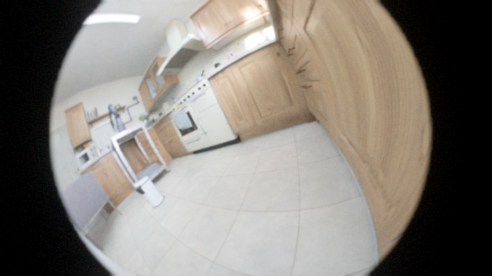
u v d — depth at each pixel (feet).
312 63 1.202
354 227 0.507
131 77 6.415
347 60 0.451
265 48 2.794
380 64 0.179
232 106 4.013
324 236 0.667
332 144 1.965
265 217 1.329
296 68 2.493
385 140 0.287
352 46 0.319
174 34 4.324
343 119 0.904
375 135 0.390
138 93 7.203
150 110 8.031
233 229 1.308
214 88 3.939
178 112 4.658
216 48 4.672
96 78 2.897
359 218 0.546
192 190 2.768
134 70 6.003
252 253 0.853
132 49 3.918
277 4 0.877
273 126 4.017
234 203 1.843
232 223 1.425
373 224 0.330
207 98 4.110
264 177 2.194
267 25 3.624
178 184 3.420
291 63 2.744
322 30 0.515
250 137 4.538
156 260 0.731
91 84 2.745
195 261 0.825
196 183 3.061
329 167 1.532
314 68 1.225
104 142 4.118
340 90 0.768
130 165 4.592
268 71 3.098
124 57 3.926
